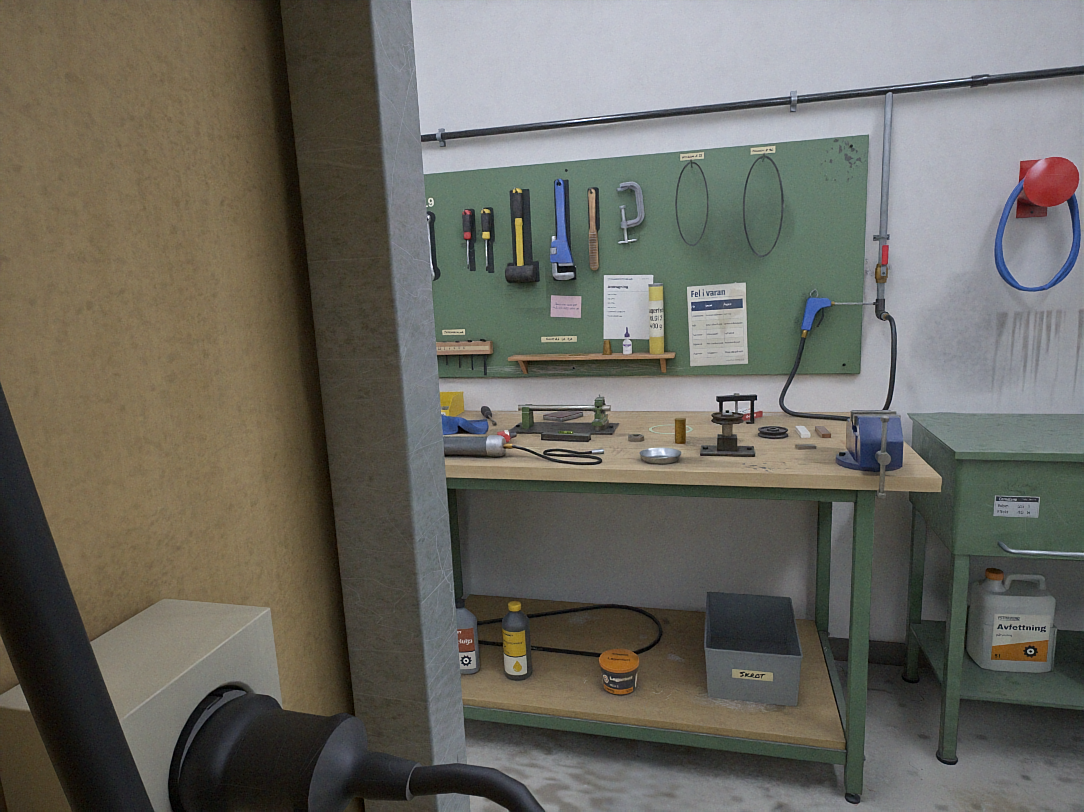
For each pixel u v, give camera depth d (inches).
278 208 12.81
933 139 83.01
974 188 82.90
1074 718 82.89
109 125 9.28
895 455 61.52
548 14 91.21
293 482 13.27
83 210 8.91
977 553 71.28
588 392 99.45
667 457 72.78
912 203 84.82
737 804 72.09
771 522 96.40
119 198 9.44
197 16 10.83
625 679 79.80
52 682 3.14
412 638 13.98
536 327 98.55
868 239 86.76
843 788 73.59
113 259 9.35
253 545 12.14
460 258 99.44
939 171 83.47
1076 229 78.50
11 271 8.01
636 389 97.63
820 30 83.81
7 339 7.96
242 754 7.91
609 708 78.09
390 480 13.42
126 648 8.61
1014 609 77.16
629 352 93.85
